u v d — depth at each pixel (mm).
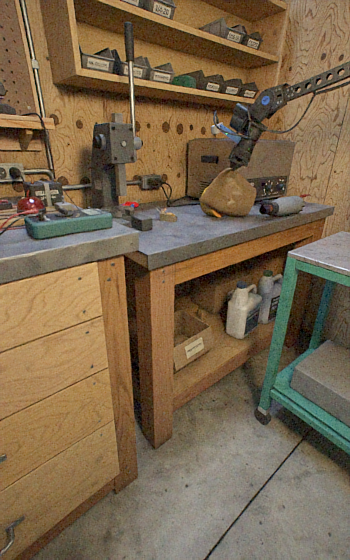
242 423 1221
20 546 734
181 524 900
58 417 675
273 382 1125
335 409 994
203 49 1214
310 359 1124
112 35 1054
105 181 958
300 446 1134
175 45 1172
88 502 883
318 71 1397
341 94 1348
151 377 961
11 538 670
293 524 909
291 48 1465
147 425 1099
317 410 1028
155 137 1312
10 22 865
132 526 894
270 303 1469
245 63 1409
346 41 1292
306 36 1403
